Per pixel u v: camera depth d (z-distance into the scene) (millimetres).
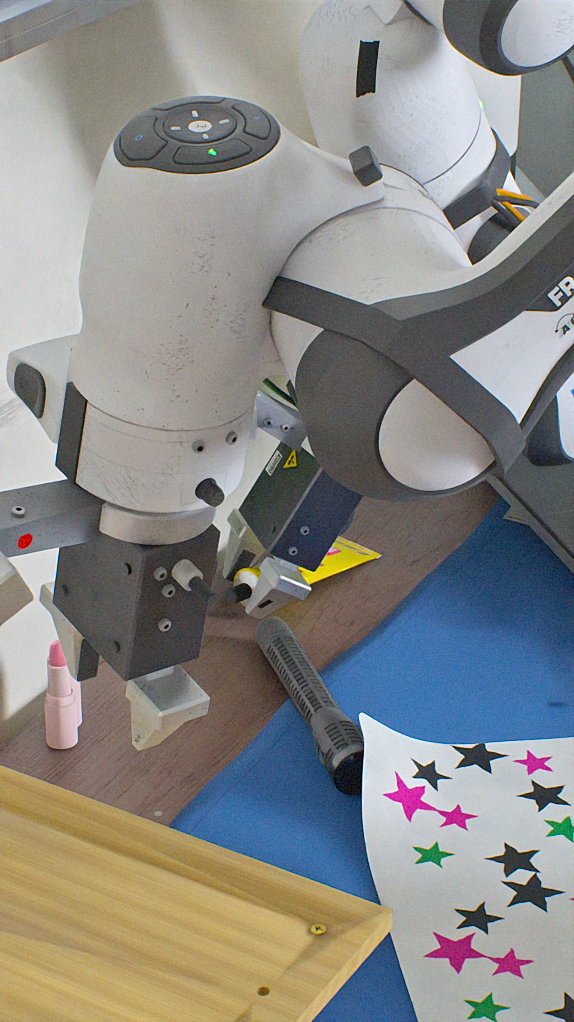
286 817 1527
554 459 1706
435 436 975
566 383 1661
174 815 1530
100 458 1064
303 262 1031
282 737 1606
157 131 1005
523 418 996
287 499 1713
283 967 1180
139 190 992
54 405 1091
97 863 1254
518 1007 1363
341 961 1184
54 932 1203
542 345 980
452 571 1807
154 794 1550
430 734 1612
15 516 1064
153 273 1004
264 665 1690
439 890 1459
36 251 1532
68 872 1247
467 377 965
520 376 981
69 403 1066
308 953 1189
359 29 1454
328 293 1001
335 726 1560
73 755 1589
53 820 1287
